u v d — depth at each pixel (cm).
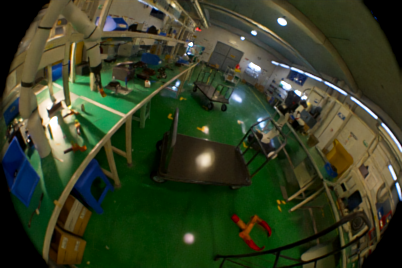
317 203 194.0
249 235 113.6
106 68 118.9
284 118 221.7
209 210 127.2
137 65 149.3
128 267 49.7
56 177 26.3
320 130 397.1
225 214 129.1
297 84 616.1
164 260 69.3
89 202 61.5
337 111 318.1
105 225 69.9
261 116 458.5
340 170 173.0
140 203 104.1
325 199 216.2
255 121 388.5
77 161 38.4
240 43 849.4
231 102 432.8
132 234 77.1
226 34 817.8
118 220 80.6
